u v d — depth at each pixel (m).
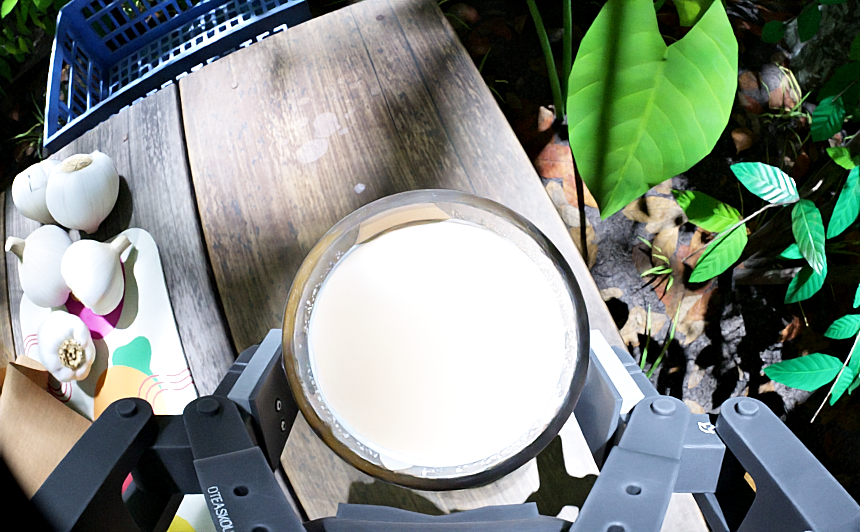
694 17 0.951
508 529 0.057
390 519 0.059
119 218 0.265
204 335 0.242
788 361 0.477
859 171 0.449
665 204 1.009
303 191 0.276
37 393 0.175
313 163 0.283
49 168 0.236
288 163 0.282
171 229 0.264
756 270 0.847
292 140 0.288
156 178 0.276
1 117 1.073
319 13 1.365
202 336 0.242
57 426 0.178
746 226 0.914
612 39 0.491
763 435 0.069
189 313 0.246
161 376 0.226
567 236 0.272
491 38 1.272
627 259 1.024
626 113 0.547
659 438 0.074
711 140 0.532
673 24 1.239
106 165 0.244
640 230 1.021
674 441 0.073
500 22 1.296
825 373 0.445
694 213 0.477
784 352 0.842
